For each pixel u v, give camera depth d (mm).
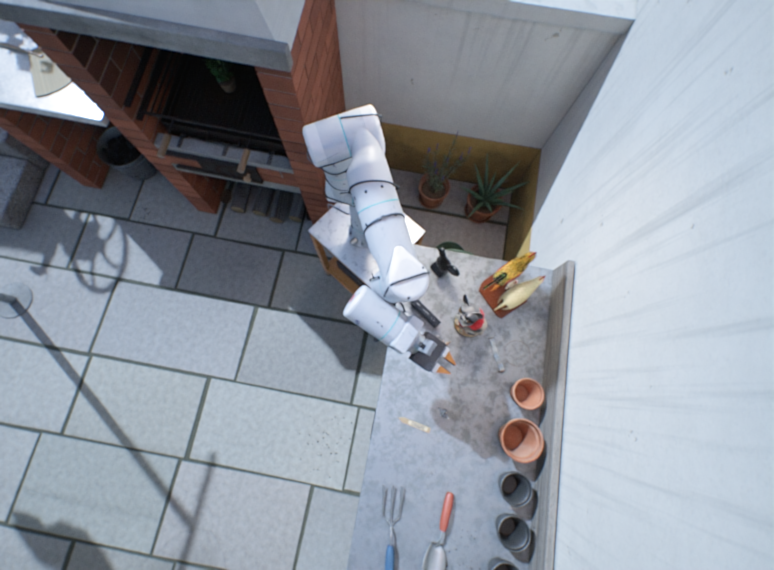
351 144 952
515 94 1792
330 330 2287
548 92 1749
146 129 1710
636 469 933
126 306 2312
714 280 812
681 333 872
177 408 2179
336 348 2262
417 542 1319
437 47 1636
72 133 2217
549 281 1536
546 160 1991
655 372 929
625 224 1171
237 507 2065
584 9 1371
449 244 2254
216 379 2220
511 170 2193
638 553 879
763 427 657
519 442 1387
